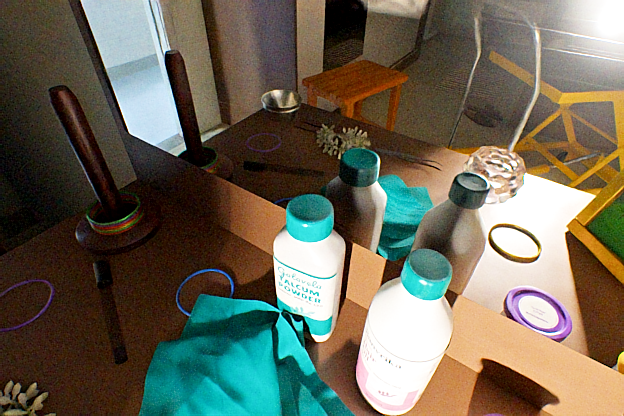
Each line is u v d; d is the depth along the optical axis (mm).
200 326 373
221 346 343
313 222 264
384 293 254
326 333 351
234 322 378
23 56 625
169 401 306
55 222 1303
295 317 344
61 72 569
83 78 536
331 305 322
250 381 310
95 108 569
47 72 602
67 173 863
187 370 327
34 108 743
